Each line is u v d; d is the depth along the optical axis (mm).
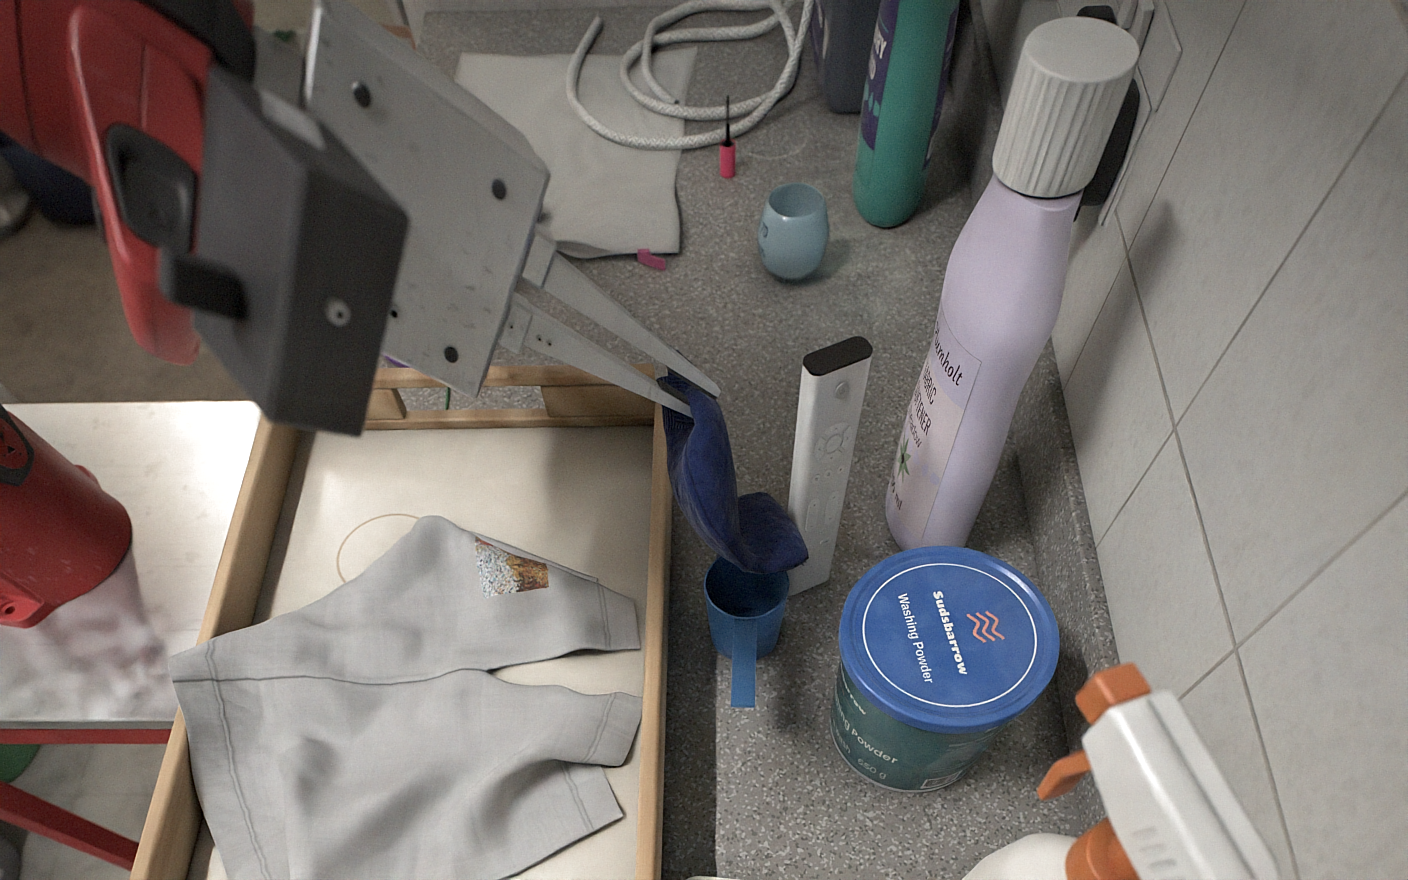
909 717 396
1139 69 429
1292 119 316
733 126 729
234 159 186
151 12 217
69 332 1986
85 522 631
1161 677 412
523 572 502
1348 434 288
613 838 457
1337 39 293
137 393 1903
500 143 270
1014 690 400
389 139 260
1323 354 300
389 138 260
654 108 749
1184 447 391
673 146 727
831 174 716
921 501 507
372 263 199
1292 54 316
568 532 539
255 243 192
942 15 558
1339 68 292
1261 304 335
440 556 506
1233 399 353
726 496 408
